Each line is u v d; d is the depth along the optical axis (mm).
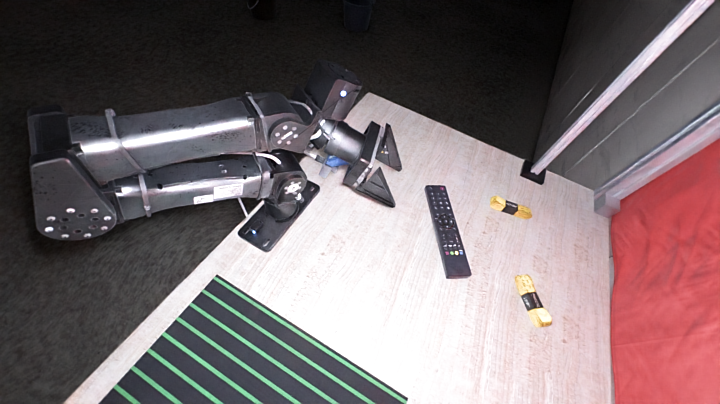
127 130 289
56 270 1134
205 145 332
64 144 258
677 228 503
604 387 463
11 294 1067
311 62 2221
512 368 462
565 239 626
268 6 2418
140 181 331
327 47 2381
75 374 957
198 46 2149
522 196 683
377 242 562
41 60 1834
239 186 416
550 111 2090
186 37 2198
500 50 2762
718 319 373
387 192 456
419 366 446
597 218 673
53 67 1811
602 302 550
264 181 430
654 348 431
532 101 2307
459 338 478
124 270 1167
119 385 383
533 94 2371
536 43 2963
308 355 432
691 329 396
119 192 318
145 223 1294
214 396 389
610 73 1397
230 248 516
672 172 576
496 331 492
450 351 464
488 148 768
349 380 420
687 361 384
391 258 546
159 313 442
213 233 1308
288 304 474
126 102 1716
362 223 582
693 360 378
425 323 485
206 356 414
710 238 442
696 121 520
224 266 496
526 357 474
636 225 591
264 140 373
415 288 518
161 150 307
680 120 775
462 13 3169
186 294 463
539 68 2652
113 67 1885
